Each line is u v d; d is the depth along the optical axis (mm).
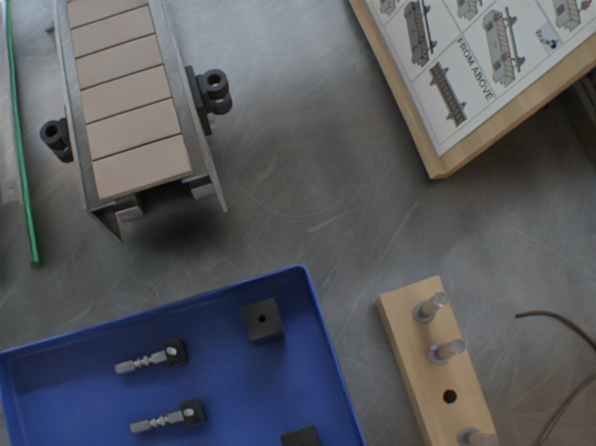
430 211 599
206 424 531
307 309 566
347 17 685
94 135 495
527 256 579
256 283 565
